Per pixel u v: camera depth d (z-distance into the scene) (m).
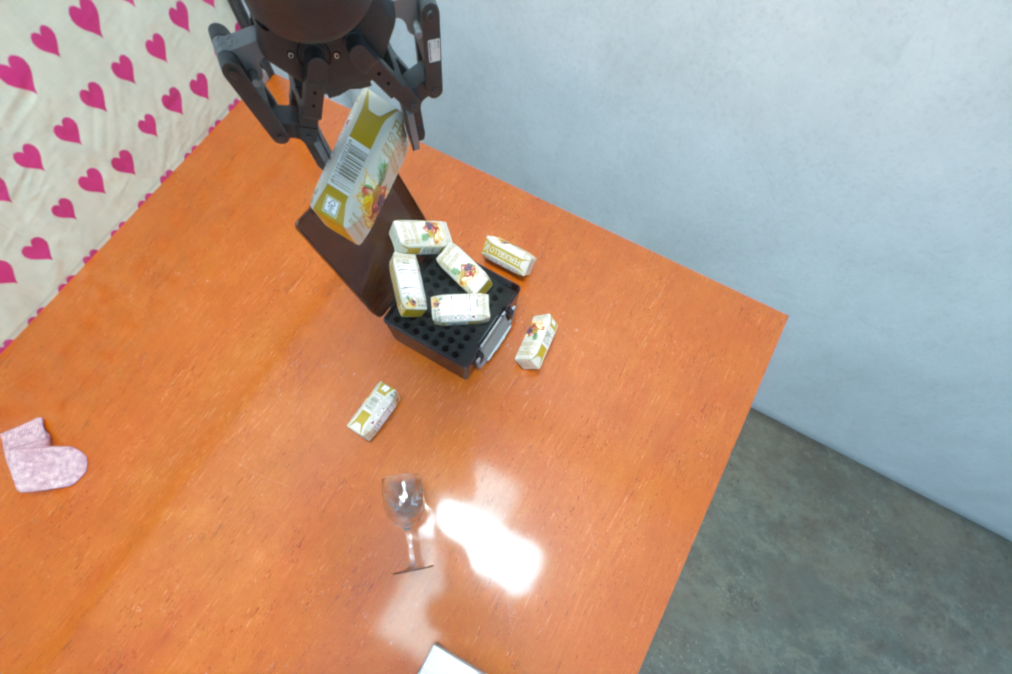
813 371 1.282
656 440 0.704
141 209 0.794
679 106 0.848
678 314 0.764
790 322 1.168
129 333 0.731
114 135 0.710
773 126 0.796
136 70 0.694
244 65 0.231
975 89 0.627
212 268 0.766
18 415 0.690
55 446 0.662
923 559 1.476
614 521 0.669
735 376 0.736
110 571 0.634
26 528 0.647
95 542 0.644
